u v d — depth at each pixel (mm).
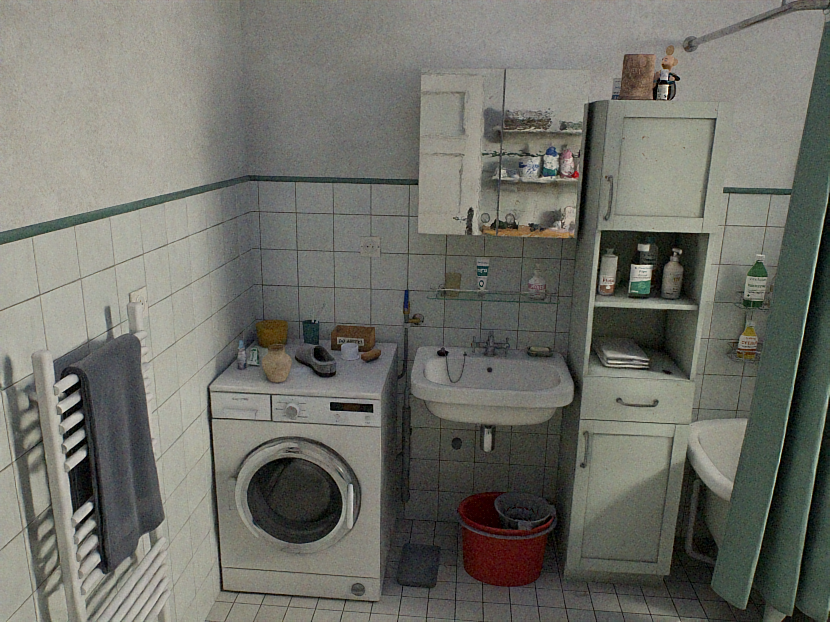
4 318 1299
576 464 2475
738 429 2703
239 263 2632
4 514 1322
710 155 2158
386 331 2827
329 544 2405
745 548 1953
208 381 2357
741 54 2437
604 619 2461
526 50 2496
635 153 2176
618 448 2453
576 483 2495
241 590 2547
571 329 2692
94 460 1432
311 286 2804
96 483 1445
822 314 1748
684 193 2196
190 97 2130
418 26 2506
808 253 1689
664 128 2148
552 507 2649
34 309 1389
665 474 2464
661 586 2636
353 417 2310
